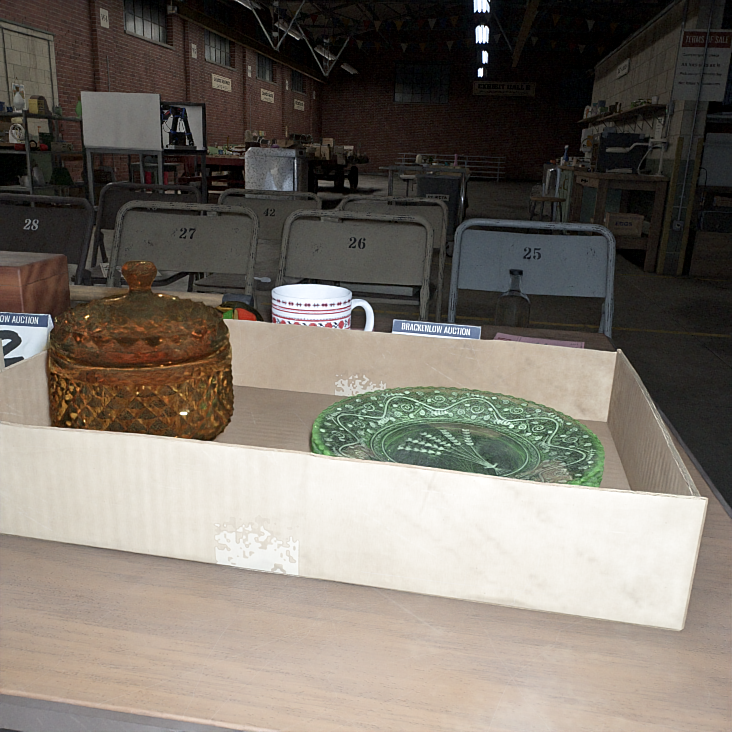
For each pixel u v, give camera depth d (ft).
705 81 20.041
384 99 102.875
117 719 0.954
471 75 100.253
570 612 1.194
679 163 20.720
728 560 1.390
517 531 1.168
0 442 1.306
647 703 1.013
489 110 101.168
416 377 2.106
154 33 52.162
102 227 10.179
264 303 15.356
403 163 99.680
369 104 103.355
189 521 1.281
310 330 2.126
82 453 1.280
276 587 1.246
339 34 95.069
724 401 10.176
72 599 1.191
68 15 40.564
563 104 100.011
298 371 2.169
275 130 82.342
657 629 1.175
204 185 31.837
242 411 1.998
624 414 1.797
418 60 100.749
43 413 1.748
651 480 1.444
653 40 24.867
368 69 102.064
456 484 1.163
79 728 0.954
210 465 1.240
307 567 1.263
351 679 1.036
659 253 21.715
